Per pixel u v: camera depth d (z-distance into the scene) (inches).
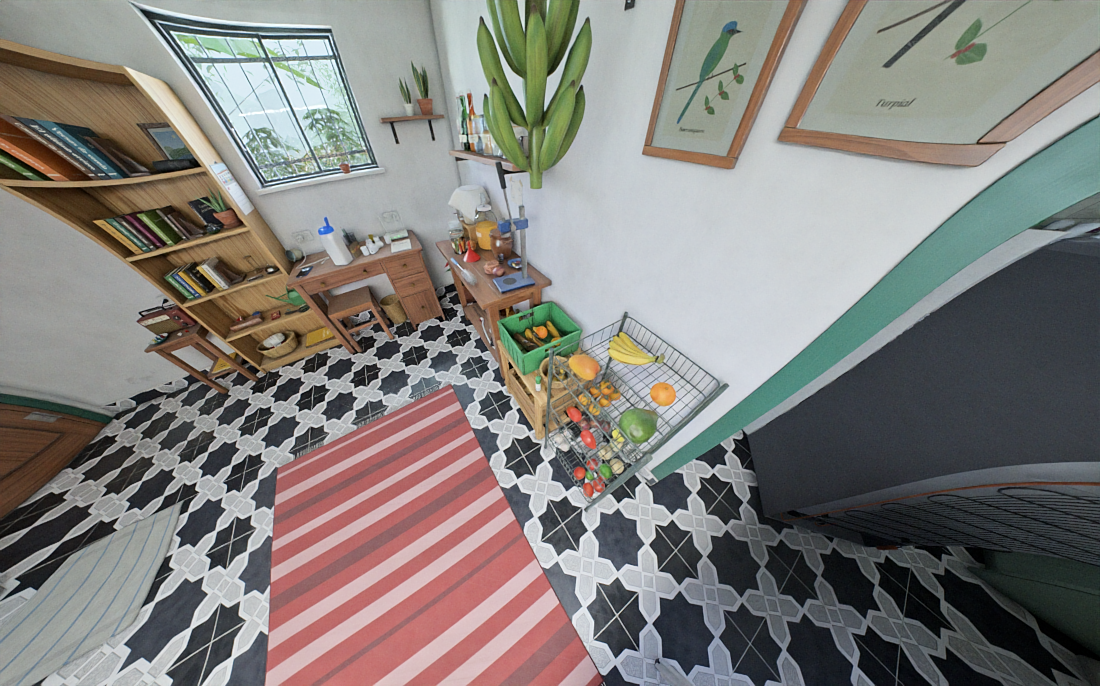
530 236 52.51
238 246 56.01
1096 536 19.38
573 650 32.00
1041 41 7.84
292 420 59.16
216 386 62.07
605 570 39.26
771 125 15.22
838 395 35.39
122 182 34.69
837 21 10.57
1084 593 28.83
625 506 46.45
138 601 32.49
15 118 29.15
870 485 27.29
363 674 29.22
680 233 24.51
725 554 40.03
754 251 19.48
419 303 79.71
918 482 22.86
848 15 10.23
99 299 45.46
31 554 37.04
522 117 20.32
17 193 31.03
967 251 10.31
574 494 48.20
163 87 34.62
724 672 29.49
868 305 14.42
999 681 28.13
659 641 32.47
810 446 37.93
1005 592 33.20
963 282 22.48
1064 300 17.30
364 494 47.28
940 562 36.15
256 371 71.09
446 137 68.41
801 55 12.48
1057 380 16.74
